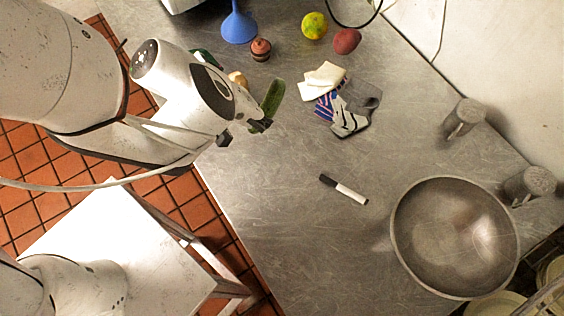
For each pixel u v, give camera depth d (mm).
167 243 816
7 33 258
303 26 1028
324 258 826
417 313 780
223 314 1461
